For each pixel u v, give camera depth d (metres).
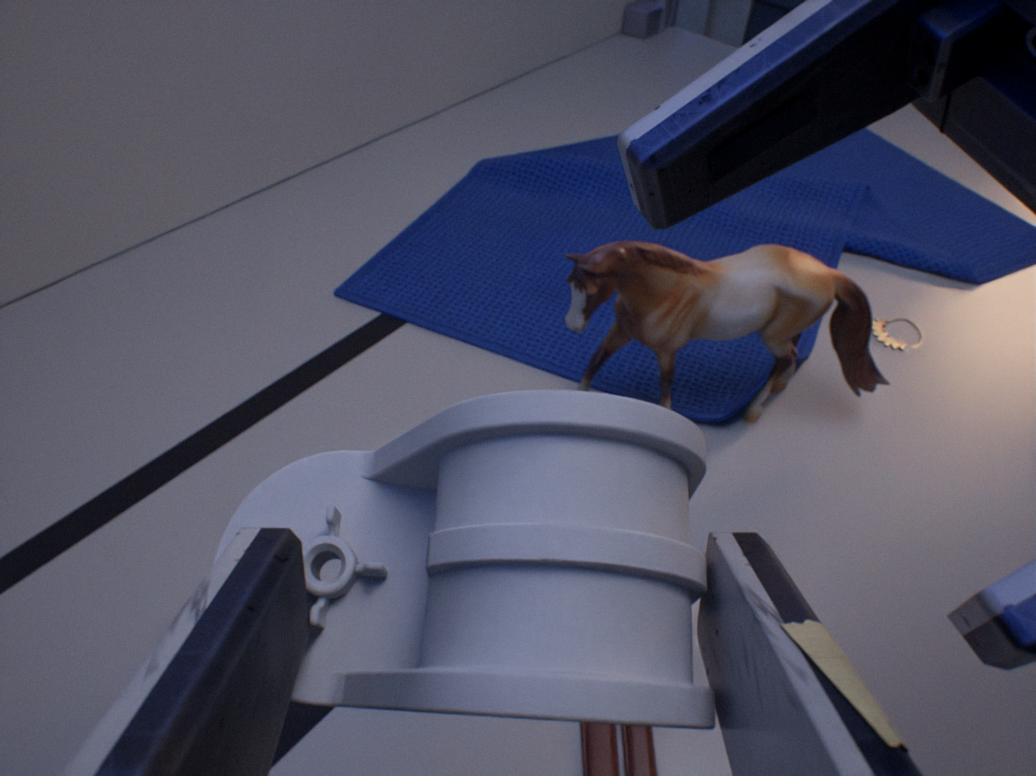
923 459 0.533
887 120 0.931
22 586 0.425
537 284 0.648
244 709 0.094
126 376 0.547
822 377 0.588
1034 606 0.088
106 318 0.590
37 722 0.374
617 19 1.069
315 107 0.738
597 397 0.110
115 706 0.080
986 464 0.533
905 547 0.478
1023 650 0.088
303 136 0.743
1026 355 0.621
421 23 0.794
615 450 0.111
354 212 0.716
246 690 0.094
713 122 0.127
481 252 0.676
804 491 0.506
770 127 0.133
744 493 0.502
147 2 0.573
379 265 0.655
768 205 0.751
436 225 0.704
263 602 0.102
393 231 0.697
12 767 0.358
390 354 0.579
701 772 0.375
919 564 0.470
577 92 0.936
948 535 0.487
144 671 0.085
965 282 0.691
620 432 0.110
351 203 0.727
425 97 0.848
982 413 0.569
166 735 0.076
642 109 0.912
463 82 0.885
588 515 0.106
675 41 1.079
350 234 0.690
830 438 0.542
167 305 0.605
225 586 0.102
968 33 0.125
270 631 0.104
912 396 0.578
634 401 0.112
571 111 0.897
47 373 0.544
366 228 0.698
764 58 0.126
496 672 0.097
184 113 0.637
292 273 0.644
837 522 0.489
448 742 0.378
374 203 0.729
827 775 0.075
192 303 0.609
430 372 0.567
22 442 0.498
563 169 0.756
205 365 0.559
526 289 0.642
